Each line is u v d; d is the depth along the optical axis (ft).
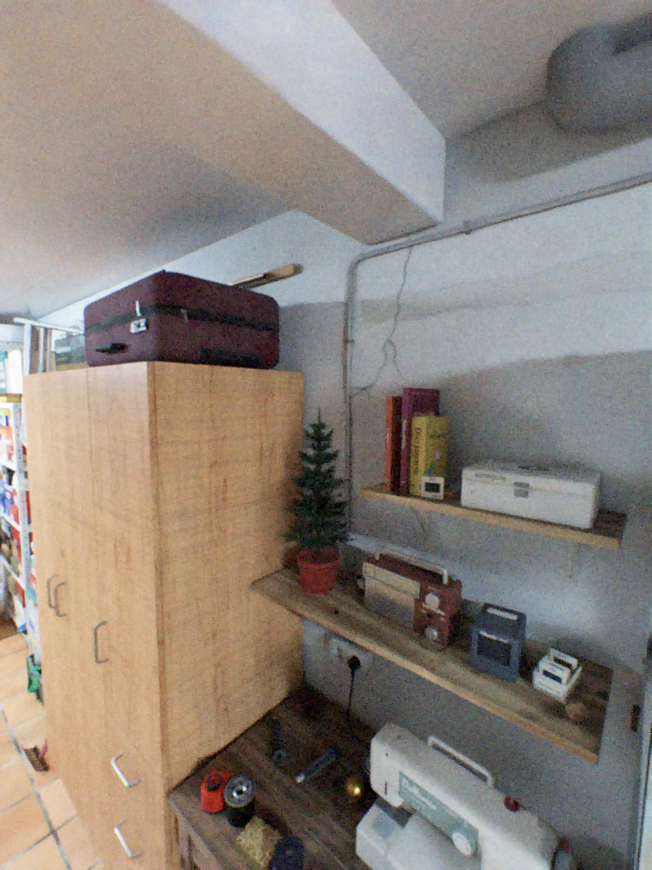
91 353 4.506
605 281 2.656
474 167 3.155
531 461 3.039
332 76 2.172
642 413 2.581
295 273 4.476
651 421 2.554
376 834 2.933
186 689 3.597
